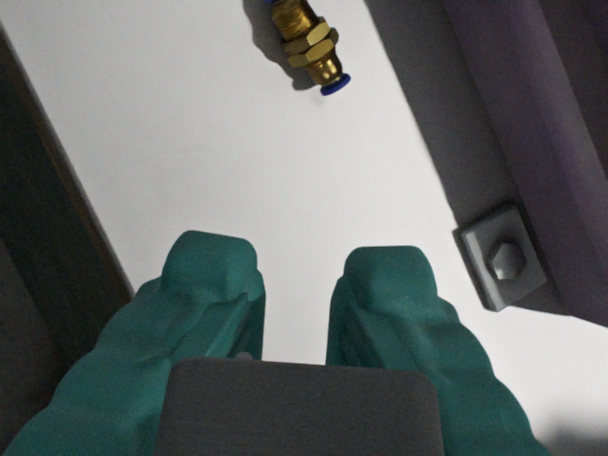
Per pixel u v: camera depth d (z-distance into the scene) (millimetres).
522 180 491
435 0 487
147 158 457
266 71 468
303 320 483
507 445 239
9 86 880
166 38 454
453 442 241
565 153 461
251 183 471
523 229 505
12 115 919
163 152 459
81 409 241
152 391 248
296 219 478
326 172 480
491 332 510
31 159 936
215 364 182
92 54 447
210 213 467
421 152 492
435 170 494
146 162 457
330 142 479
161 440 167
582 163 461
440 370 261
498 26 455
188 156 462
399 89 486
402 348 263
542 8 445
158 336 264
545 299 517
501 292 504
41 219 1018
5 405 1375
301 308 482
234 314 271
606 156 459
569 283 499
